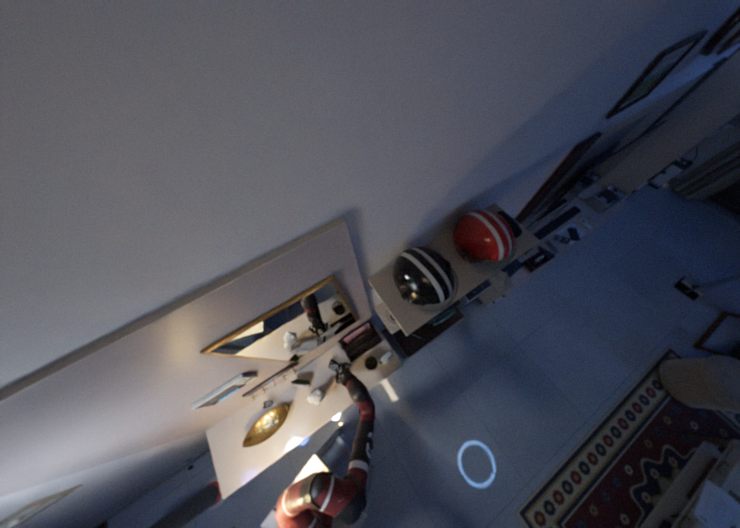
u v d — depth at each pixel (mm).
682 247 2886
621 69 817
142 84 227
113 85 217
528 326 2481
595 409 2124
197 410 999
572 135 1062
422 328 2071
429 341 2020
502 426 2080
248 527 1815
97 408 570
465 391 2213
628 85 976
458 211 985
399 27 316
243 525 1821
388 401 2188
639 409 2113
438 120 497
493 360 2334
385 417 2130
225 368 823
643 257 2834
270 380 1250
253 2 227
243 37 241
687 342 2373
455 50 391
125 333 442
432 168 624
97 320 401
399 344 2040
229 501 1887
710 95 1802
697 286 2516
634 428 2049
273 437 1351
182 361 625
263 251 502
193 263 423
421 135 503
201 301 485
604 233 3006
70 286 333
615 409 2117
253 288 553
